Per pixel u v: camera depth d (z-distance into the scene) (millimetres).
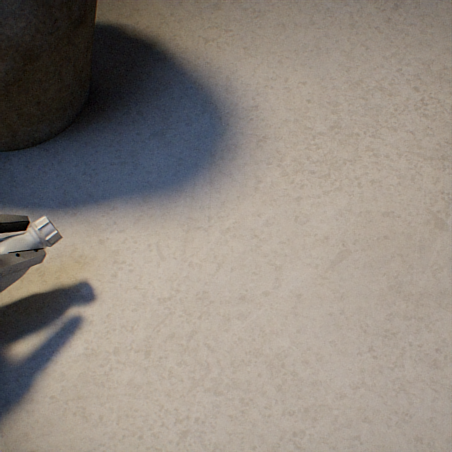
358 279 966
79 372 903
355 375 907
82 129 1067
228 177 1034
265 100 1097
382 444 870
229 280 963
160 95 1098
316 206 1016
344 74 1122
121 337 925
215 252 981
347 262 977
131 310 941
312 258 979
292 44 1147
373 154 1056
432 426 881
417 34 1160
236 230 996
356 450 866
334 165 1047
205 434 872
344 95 1103
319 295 955
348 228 1001
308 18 1172
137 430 873
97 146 1054
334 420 882
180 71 1119
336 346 924
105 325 932
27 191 1019
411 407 891
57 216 1002
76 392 892
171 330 930
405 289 961
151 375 903
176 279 962
